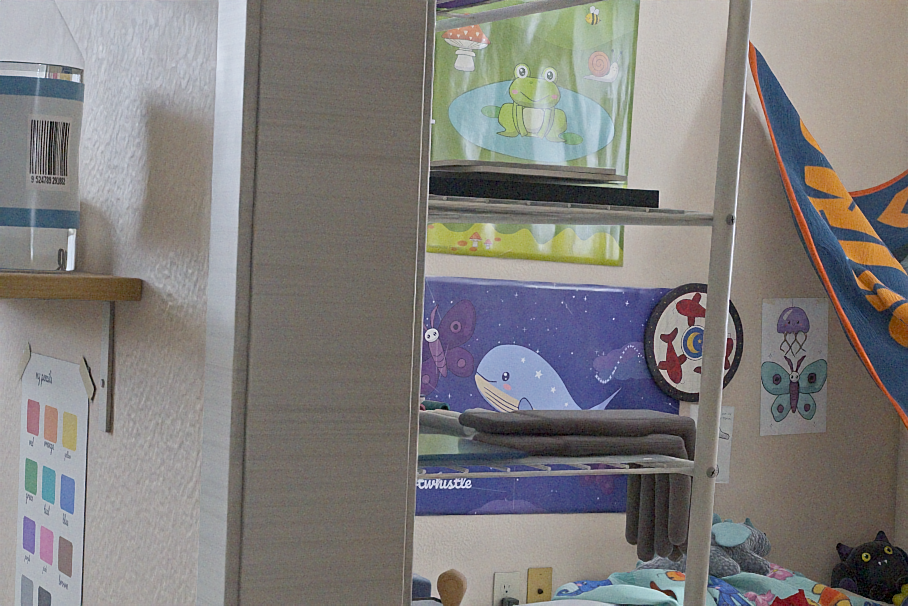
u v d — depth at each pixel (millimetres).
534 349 4391
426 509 4278
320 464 1253
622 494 4539
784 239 4747
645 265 4544
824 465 4845
